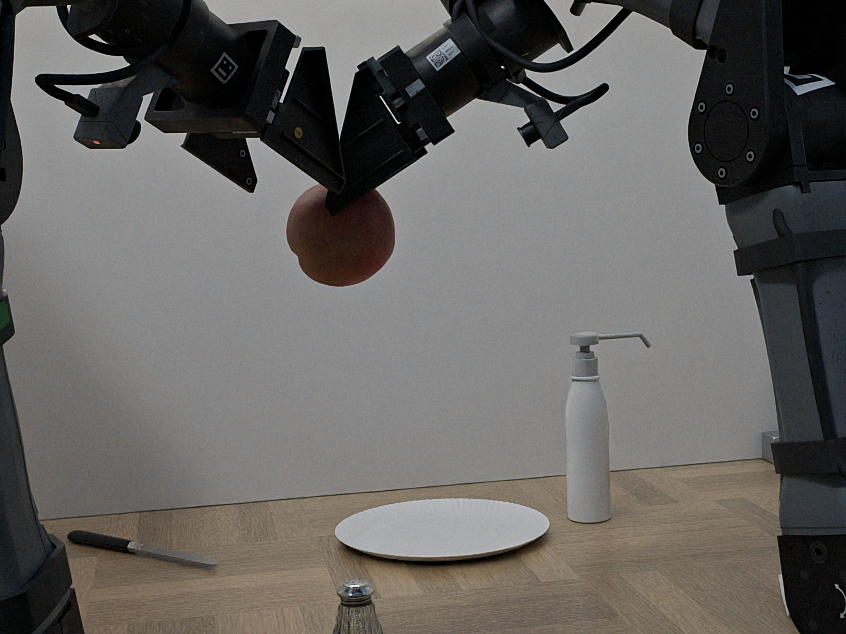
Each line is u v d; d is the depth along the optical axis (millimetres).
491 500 1519
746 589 1208
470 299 1632
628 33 1635
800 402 729
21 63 1504
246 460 1600
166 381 1572
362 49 1575
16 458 612
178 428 1580
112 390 1561
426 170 1605
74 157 1526
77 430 1558
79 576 1332
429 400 1635
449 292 1626
